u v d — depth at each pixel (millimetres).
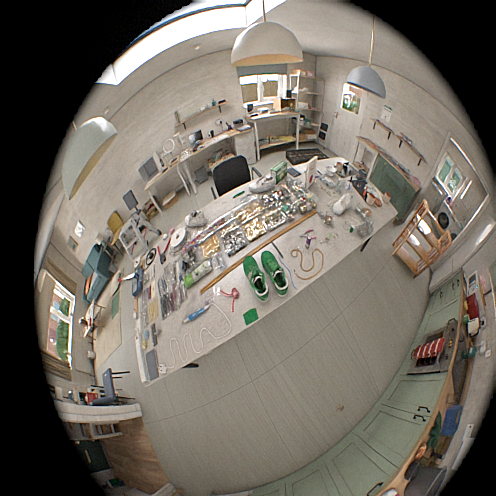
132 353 1310
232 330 709
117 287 1671
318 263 823
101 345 1267
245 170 1408
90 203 833
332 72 1225
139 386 1139
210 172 2712
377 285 1537
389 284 1528
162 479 559
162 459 746
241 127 1993
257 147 2449
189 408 1125
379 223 942
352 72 271
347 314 1443
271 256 799
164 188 2300
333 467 624
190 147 1987
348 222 939
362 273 1609
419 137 722
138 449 678
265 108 2043
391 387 991
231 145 2361
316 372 1257
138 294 815
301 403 1154
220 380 1263
